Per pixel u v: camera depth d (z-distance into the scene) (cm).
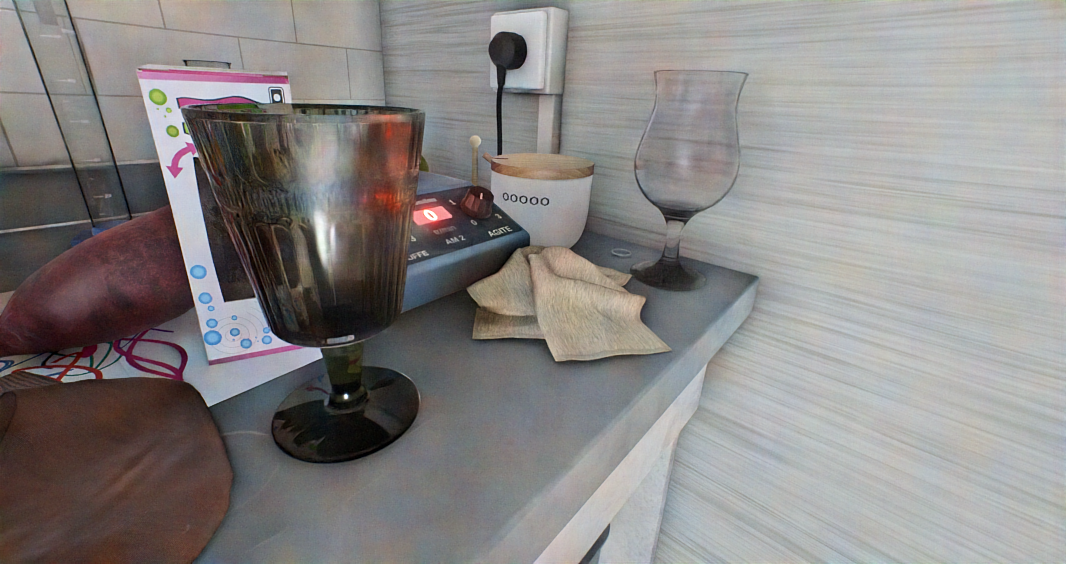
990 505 36.3
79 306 24.9
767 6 37.8
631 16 45.5
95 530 16.6
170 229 27.3
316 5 64.4
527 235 40.9
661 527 58.8
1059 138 29.6
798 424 44.2
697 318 34.4
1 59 45.0
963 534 37.9
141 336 29.2
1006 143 31.0
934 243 34.5
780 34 37.7
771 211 41.3
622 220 51.8
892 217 35.7
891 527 41.2
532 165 42.8
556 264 35.9
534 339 30.7
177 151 22.4
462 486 19.2
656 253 48.1
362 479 19.3
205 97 22.2
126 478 18.7
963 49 31.3
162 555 15.8
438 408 23.8
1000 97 30.7
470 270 36.3
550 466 20.4
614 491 34.3
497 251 38.2
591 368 27.7
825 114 36.9
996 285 32.9
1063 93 29.1
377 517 17.7
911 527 40.2
